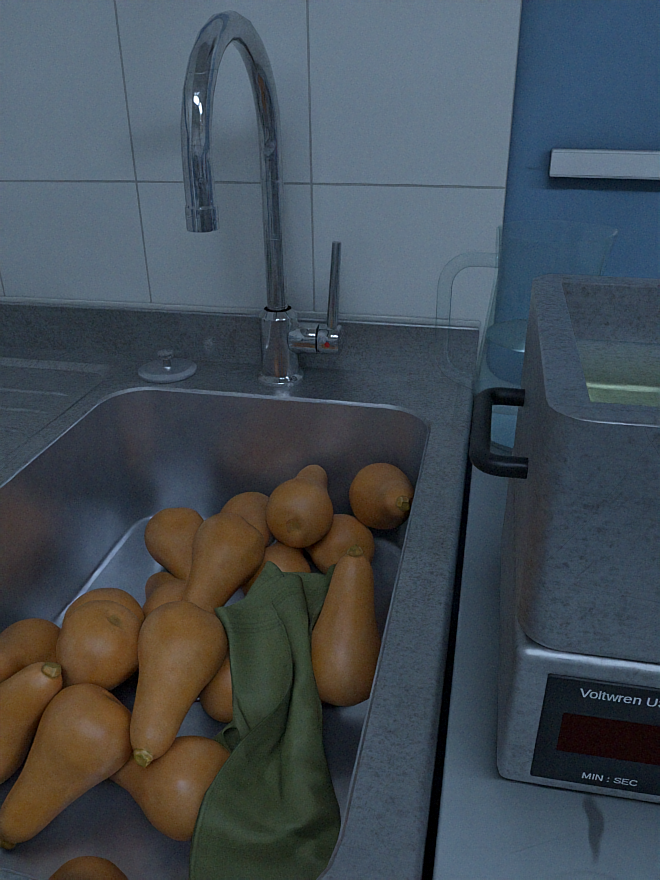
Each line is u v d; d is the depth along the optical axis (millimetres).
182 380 817
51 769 480
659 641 286
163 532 734
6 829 482
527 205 727
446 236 749
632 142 680
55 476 697
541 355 307
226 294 833
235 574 630
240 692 541
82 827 507
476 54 667
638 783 321
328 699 547
